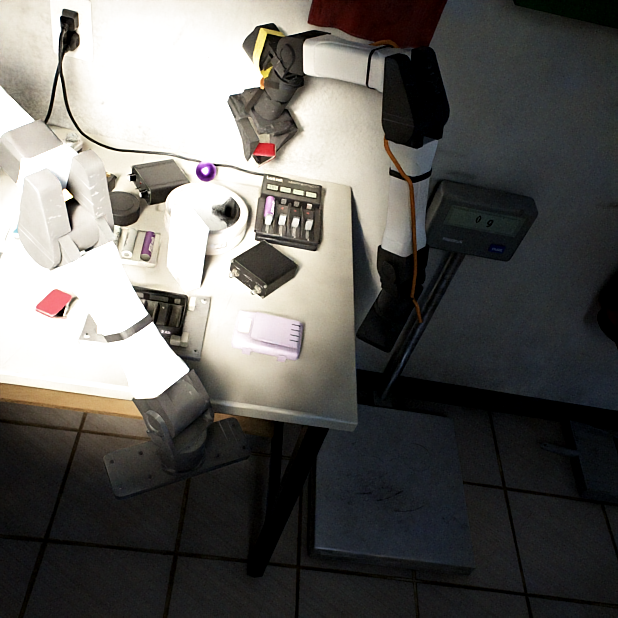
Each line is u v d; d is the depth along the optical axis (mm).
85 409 1560
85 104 1380
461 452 2019
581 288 1740
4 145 734
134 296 831
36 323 1062
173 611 1541
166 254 1229
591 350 1923
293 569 1666
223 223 1236
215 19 1244
